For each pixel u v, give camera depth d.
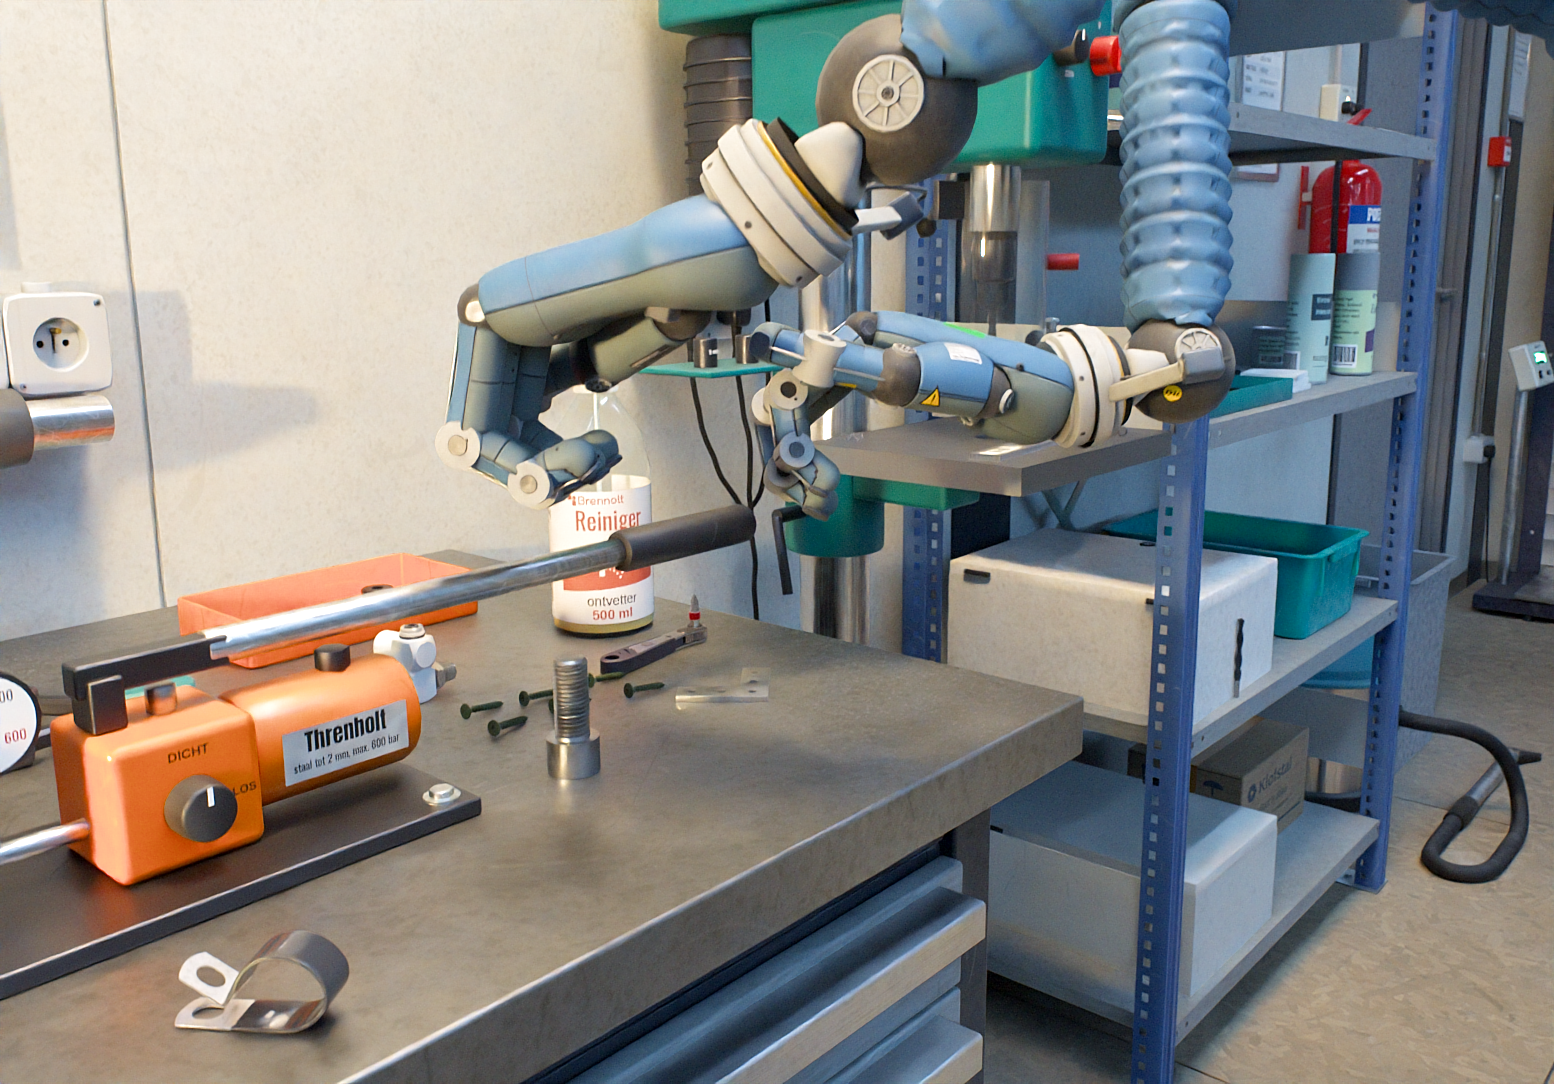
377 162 1.259
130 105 1.085
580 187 1.446
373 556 1.306
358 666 0.694
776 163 0.651
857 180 0.664
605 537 0.984
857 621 1.470
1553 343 4.404
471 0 1.315
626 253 0.673
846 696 0.864
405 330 1.303
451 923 0.576
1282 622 2.123
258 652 0.652
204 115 1.131
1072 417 0.943
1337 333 2.222
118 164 1.089
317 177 1.215
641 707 0.848
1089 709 1.810
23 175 1.031
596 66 1.443
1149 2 1.016
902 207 0.785
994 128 1.193
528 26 1.370
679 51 1.532
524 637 1.007
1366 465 3.798
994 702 0.849
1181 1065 1.933
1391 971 2.176
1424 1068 1.918
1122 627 1.789
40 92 1.034
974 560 1.949
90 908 0.572
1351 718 2.450
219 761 0.613
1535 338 4.503
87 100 1.060
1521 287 4.508
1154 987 1.739
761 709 0.841
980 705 0.843
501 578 0.757
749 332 1.678
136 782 0.585
